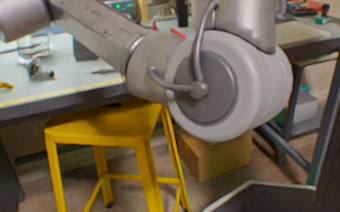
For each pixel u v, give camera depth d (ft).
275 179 4.590
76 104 2.187
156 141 5.380
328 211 1.720
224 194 4.393
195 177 4.655
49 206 4.380
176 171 3.701
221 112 0.815
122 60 1.092
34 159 4.453
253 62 0.764
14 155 4.577
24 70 2.360
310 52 2.584
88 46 1.326
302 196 3.249
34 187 4.723
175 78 0.905
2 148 4.043
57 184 2.603
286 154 4.740
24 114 1.949
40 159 4.489
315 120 4.850
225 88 0.796
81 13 1.270
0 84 2.038
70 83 2.115
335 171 1.586
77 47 2.380
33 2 1.354
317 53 2.802
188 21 3.086
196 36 0.831
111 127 2.355
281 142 4.384
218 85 0.807
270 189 3.357
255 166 4.854
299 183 4.495
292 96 4.170
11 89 2.084
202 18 0.834
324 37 2.618
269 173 4.704
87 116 2.513
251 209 3.141
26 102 1.917
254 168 4.816
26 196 4.571
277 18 0.867
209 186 4.542
